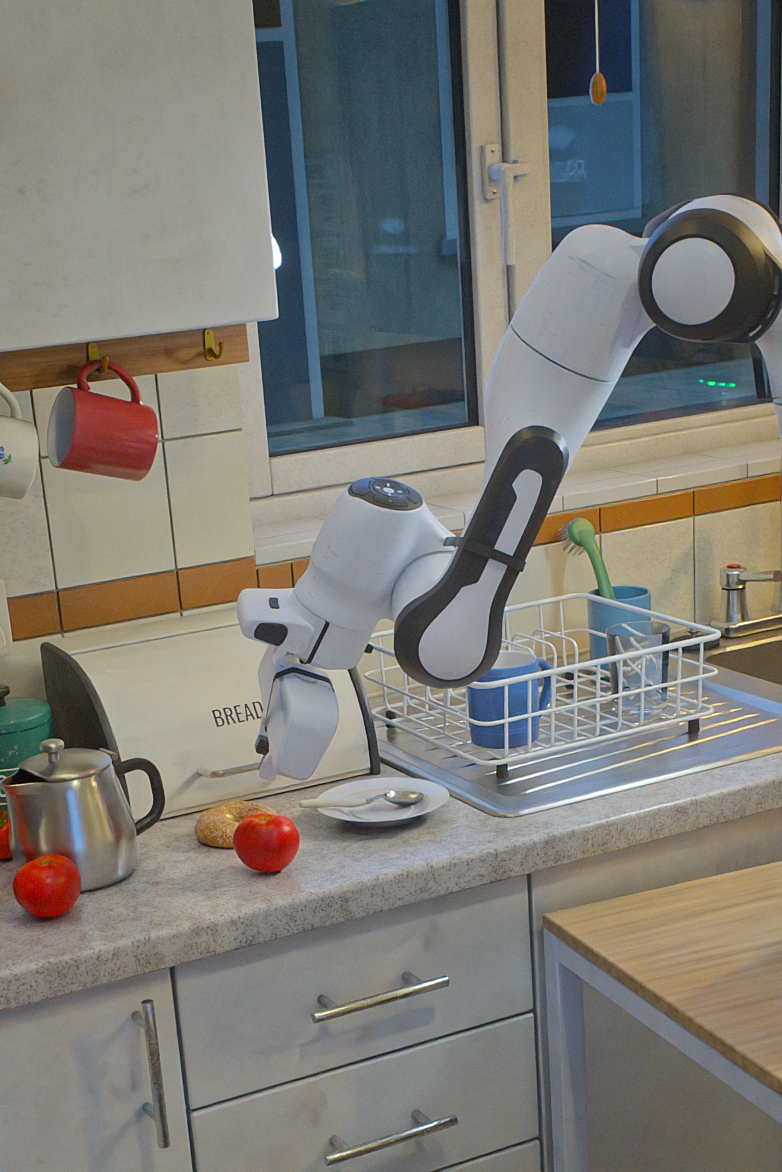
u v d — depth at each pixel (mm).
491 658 1852
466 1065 2082
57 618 2340
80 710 2179
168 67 1931
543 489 1780
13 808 1945
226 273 2014
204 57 1944
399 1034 2031
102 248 1949
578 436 1791
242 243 2013
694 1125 2253
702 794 2102
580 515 2632
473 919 2034
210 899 1917
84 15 1882
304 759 1926
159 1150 1939
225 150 1979
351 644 1924
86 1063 1875
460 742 2352
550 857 2029
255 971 1932
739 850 2170
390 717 2420
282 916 1903
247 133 1984
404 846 2017
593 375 1767
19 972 1794
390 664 2563
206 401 2350
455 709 2398
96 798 1943
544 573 2632
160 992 1890
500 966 2066
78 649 2220
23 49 1866
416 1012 2033
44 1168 1886
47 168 1905
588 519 2639
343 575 1879
